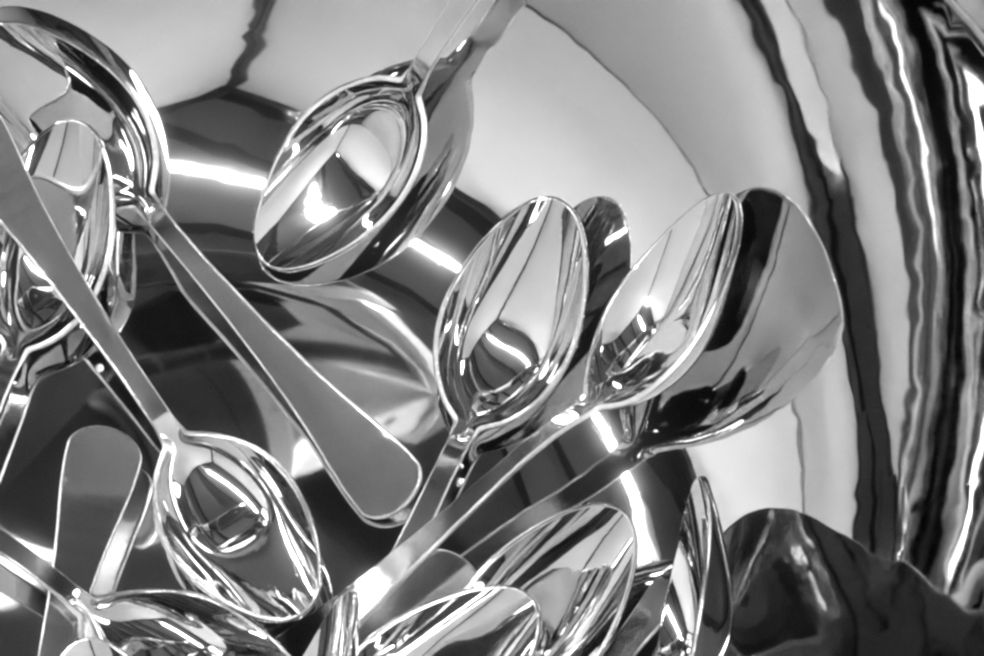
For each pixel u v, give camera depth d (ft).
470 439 1.730
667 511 1.707
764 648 1.629
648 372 1.705
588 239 1.773
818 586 1.620
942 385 1.568
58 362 1.788
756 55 1.671
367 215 1.795
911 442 1.587
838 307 1.651
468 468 1.745
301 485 1.742
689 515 1.662
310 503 1.736
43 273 1.750
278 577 1.679
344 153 1.809
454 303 1.753
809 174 1.661
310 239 1.804
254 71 1.828
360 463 1.730
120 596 1.673
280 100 1.829
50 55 1.799
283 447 1.755
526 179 1.791
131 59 1.826
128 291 1.811
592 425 1.746
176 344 1.792
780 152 1.677
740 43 1.677
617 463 1.732
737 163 1.704
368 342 1.789
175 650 1.671
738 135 1.699
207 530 1.721
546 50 1.769
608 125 1.760
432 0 1.789
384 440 1.729
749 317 1.704
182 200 1.831
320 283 1.809
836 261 1.651
